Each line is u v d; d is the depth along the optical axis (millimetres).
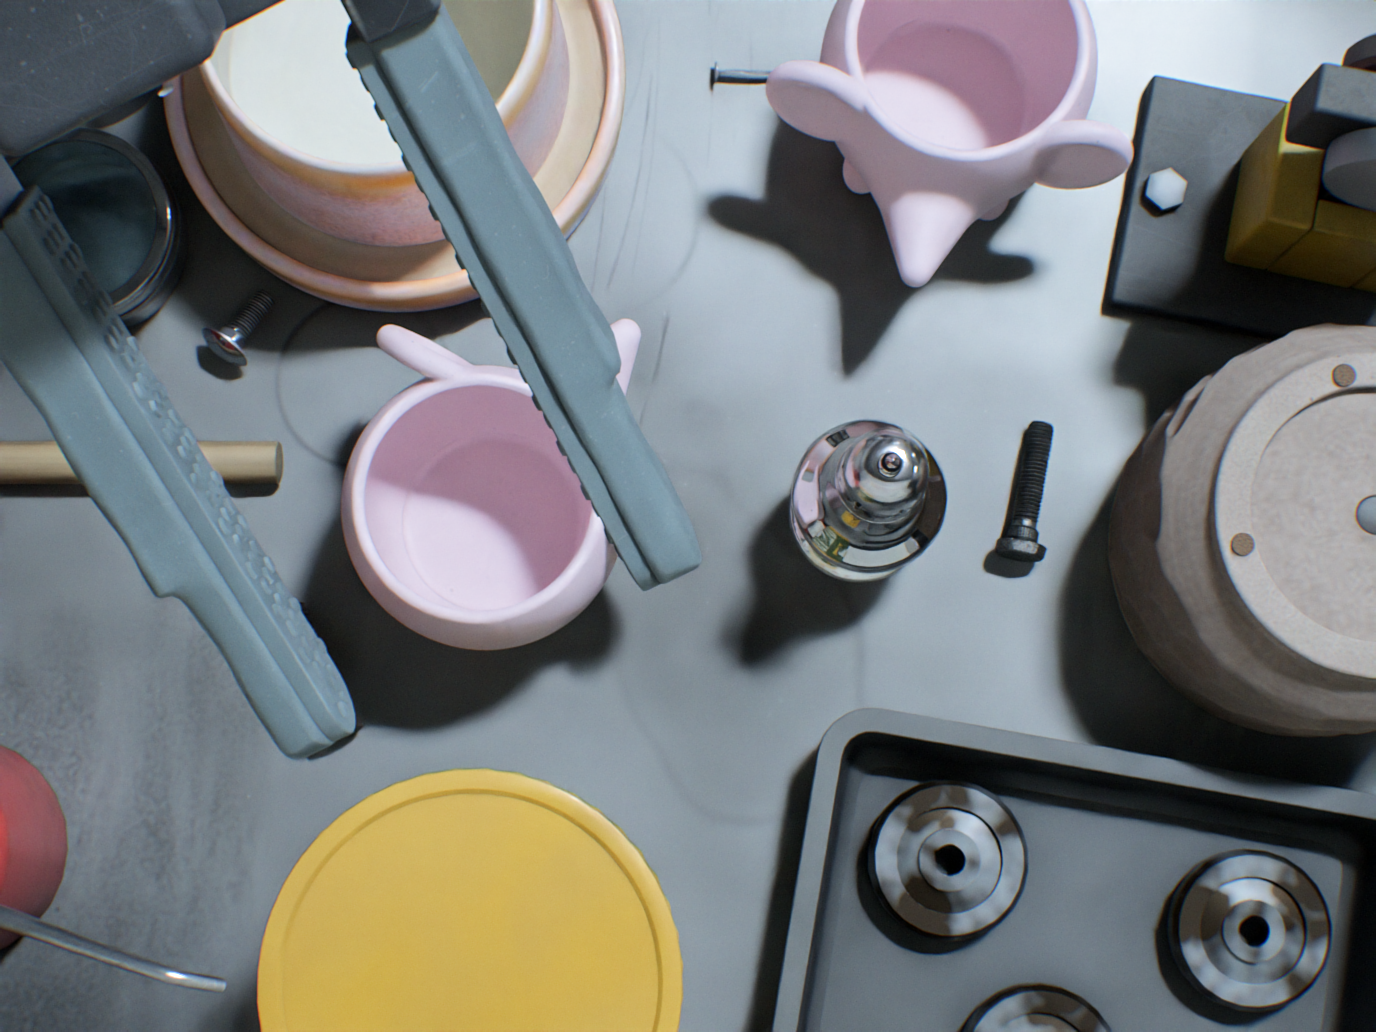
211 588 340
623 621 807
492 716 802
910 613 808
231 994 789
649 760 800
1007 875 779
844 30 758
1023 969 789
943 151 751
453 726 802
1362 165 684
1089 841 795
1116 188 829
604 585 809
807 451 770
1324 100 684
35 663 804
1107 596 809
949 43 828
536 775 799
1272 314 813
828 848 776
